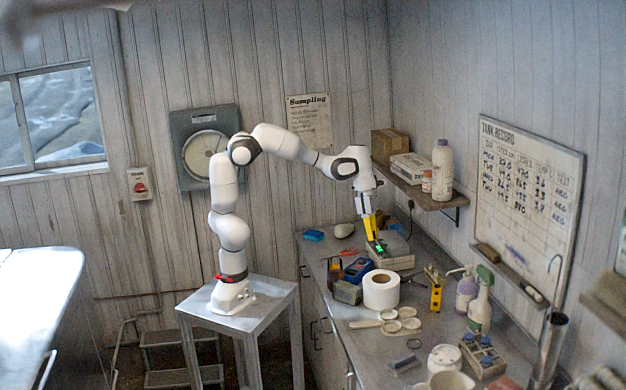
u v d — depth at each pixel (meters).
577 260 1.105
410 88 2.230
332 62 2.433
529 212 1.331
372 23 2.392
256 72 2.419
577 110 1.064
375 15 2.382
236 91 2.438
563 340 1.081
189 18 2.335
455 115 1.808
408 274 2.032
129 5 0.324
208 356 2.848
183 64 2.388
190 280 2.700
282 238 2.667
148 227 2.603
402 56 2.269
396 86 2.411
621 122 0.890
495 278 1.592
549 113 1.197
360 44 2.417
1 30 0.292
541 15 1.154
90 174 2.497
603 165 0.977
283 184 2.585
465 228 1.818
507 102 1.419
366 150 1.819
